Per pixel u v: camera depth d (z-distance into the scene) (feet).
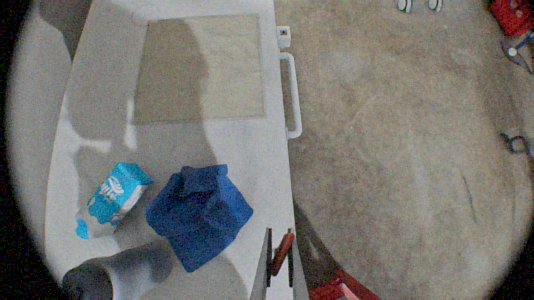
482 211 4.287
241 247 1.411
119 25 1.929
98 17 1.955
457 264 3.936
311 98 4.942
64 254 1.309
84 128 1.607
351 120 4.816
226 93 1.751
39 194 1.653
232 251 1.400
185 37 1.903
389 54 5.429
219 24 1.964
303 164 4.464
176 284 1.316
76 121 1.621
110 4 2.010
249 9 2.037
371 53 5.409
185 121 1.661
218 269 1.361
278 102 1.749
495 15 6.090
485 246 4.049
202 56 1.849
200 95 1.735
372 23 5.725
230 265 1.372
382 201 4.297
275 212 1.490
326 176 4.409
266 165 1.588
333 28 5.600
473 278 3.839
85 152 1.550
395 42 5.563
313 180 4.373
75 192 1.453
